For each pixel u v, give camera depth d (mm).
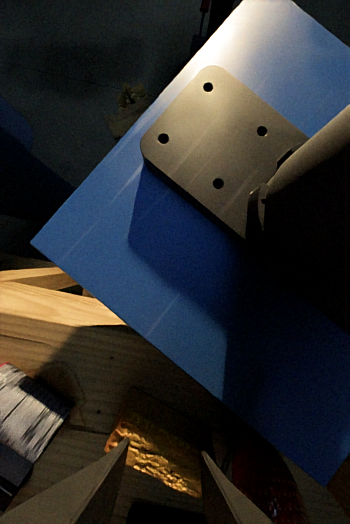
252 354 81
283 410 80
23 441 85
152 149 73
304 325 82
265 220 64
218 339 81
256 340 81
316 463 80
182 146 74
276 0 88
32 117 985
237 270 82
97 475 51
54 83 996
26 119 984
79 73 1002
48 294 242
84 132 989
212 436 110
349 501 96
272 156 74
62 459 108
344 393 81
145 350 111
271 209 61
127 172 83
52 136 984
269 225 64
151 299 81
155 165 73
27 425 88
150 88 1009
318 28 88
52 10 1013
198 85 75
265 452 84
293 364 81
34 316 111
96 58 1008
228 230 77
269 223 63
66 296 250
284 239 59
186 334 80
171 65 1018
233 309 81
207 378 80
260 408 80
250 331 81
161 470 89
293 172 50
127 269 81
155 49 1020
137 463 89
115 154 83
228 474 110
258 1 88
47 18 1010
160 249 82
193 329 81
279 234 60
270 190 62
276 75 86
